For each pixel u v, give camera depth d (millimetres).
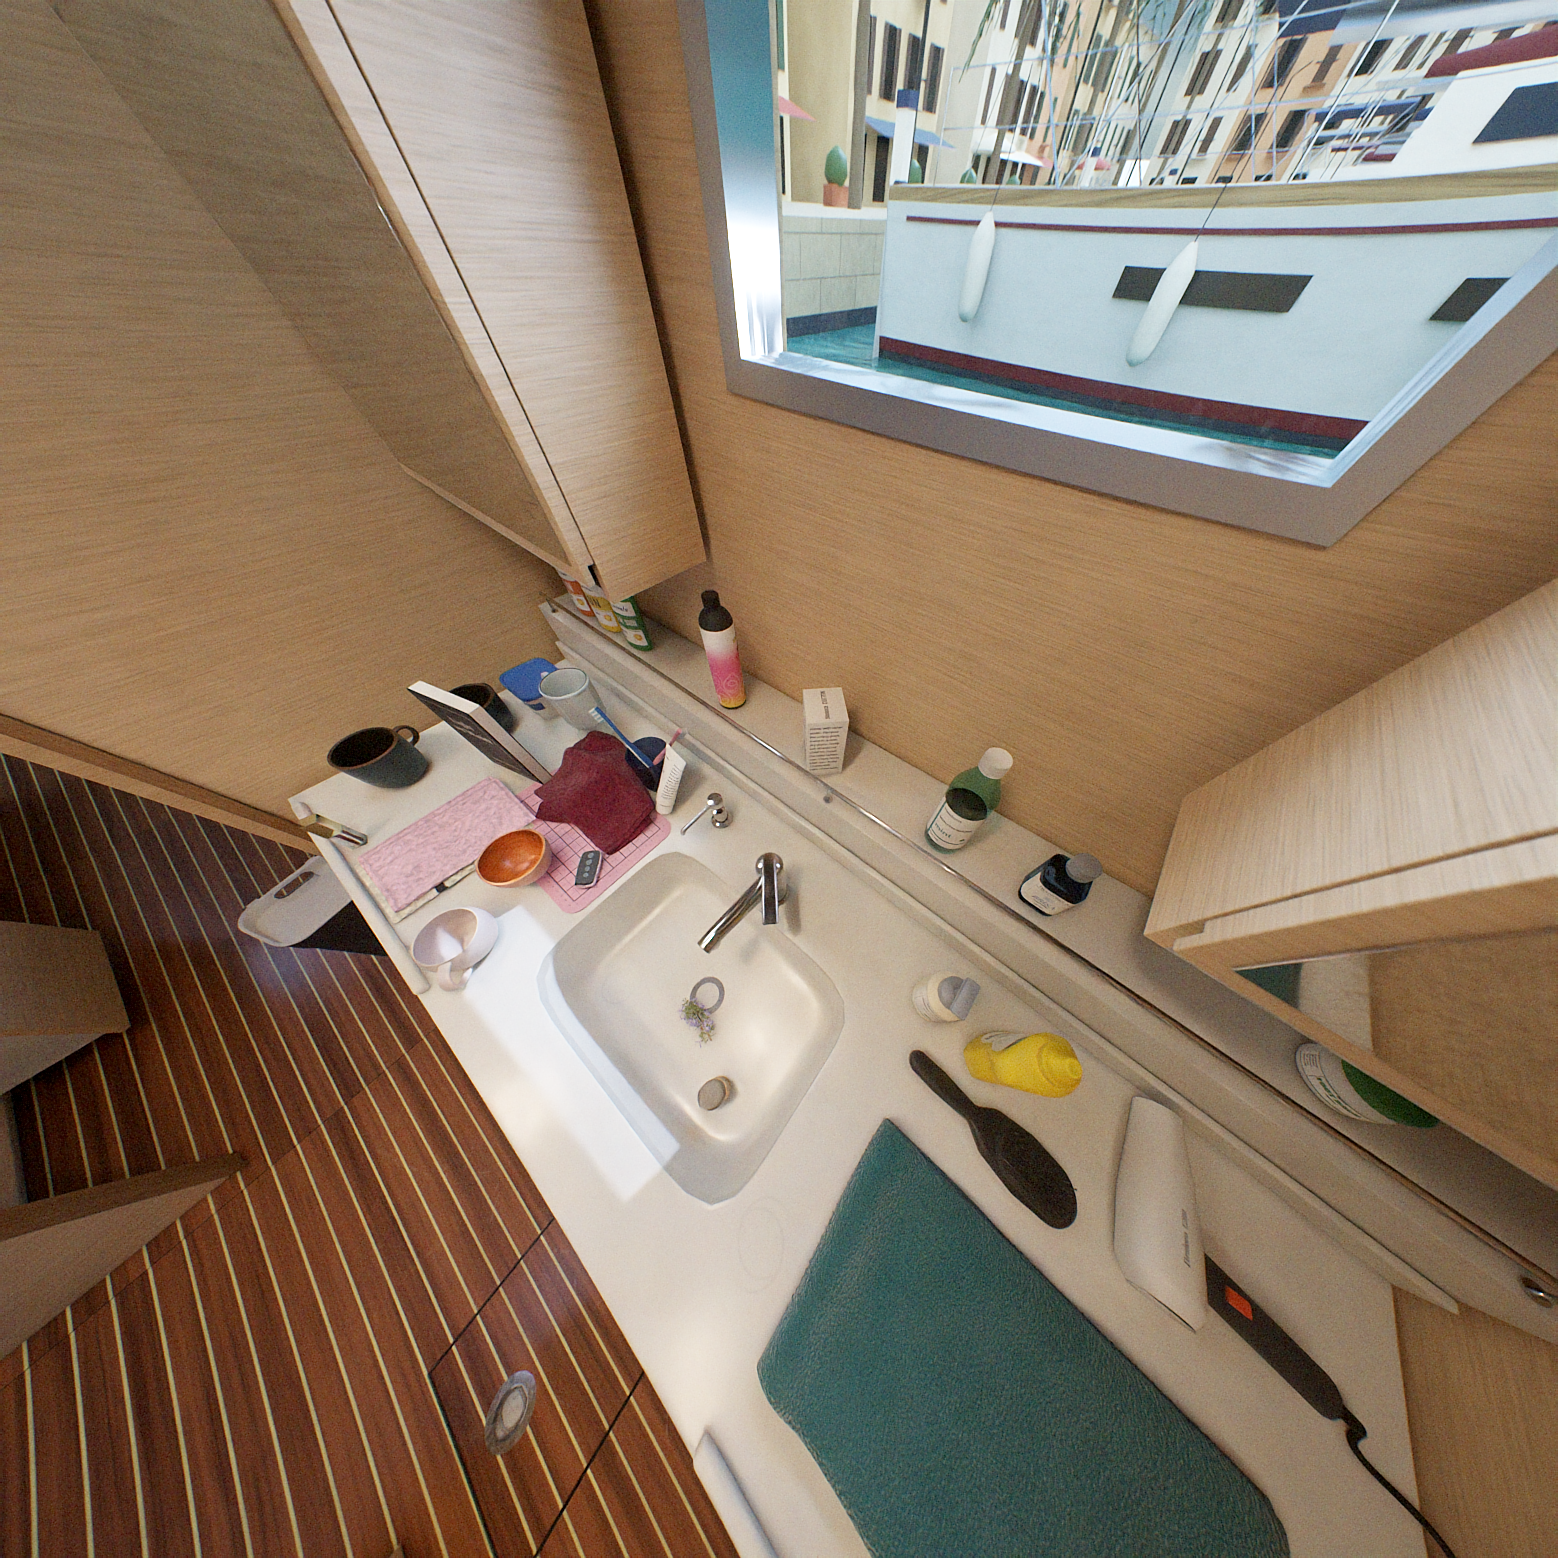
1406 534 238
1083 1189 476
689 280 373
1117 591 334
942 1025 564
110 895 1468
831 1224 438
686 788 776
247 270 485
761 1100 600
